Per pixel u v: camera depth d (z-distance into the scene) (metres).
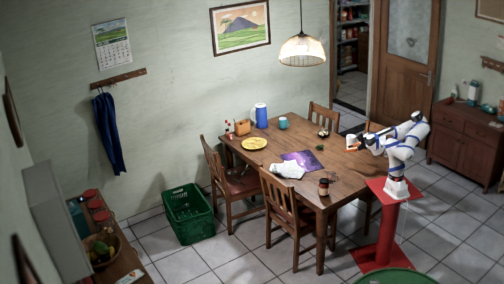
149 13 3.257
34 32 2.760
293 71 4.421
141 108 3.597
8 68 2.749
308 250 3.348
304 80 4.566
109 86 3.334
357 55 7.777
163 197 3.918
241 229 3.916
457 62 4.285
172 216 3.768
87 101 3.272
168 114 3.783
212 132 4.155
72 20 2.904
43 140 3.170
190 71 3.725
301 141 3.779
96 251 2.386
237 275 3.395
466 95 4.344
